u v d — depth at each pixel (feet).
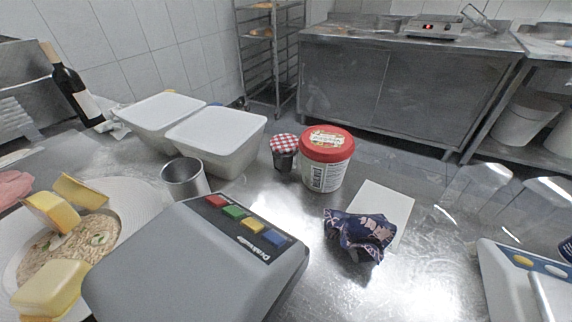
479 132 5.298
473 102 5.075
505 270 0.964
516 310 0.851
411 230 1.360
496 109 4.880
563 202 5.027
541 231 1.334
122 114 1.873
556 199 5.096
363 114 6.447
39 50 2.572
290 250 0.885
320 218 1.443
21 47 2.450
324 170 1.436
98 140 2.204
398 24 5.289
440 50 4.689
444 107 5.414
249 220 0.971
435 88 5.283
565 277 0.962
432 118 5.684
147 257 0.797
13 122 2.566
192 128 1.682
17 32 3.648
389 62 5.445
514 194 5.238
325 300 1.083
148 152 2.027
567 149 5.111
